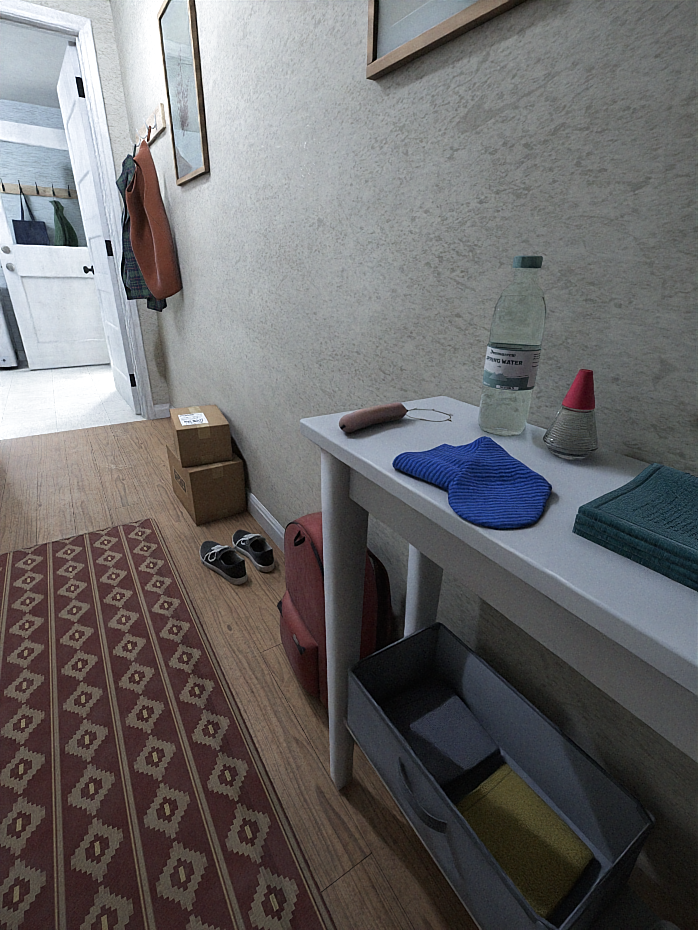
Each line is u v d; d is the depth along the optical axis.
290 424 1.403
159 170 2.114
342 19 0.825
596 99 0.498
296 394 1.321
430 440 0.564
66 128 2.975
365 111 0.822
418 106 0.714
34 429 2.832
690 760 0.557
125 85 2.346
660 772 0.593
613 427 0.555
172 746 0.981
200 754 0.967
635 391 0.525
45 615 1.337
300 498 1.455
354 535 0.669
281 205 1.166
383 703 0.843
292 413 1.373
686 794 0.570
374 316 0.923
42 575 1.507
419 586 0.825
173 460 1.930
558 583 0.315
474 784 0.714
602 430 0.567
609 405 0.554
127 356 2.975
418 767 0.609
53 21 2.177
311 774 0.938
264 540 1.608
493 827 0.644
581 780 0.637
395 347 0.885
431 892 0.764
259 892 0.755
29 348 4.278
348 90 0.850
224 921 0.721
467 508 0.395
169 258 2.090
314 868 0.791
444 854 0.600
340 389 1.099
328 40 0.871
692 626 0.273
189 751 0.972
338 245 0.982
